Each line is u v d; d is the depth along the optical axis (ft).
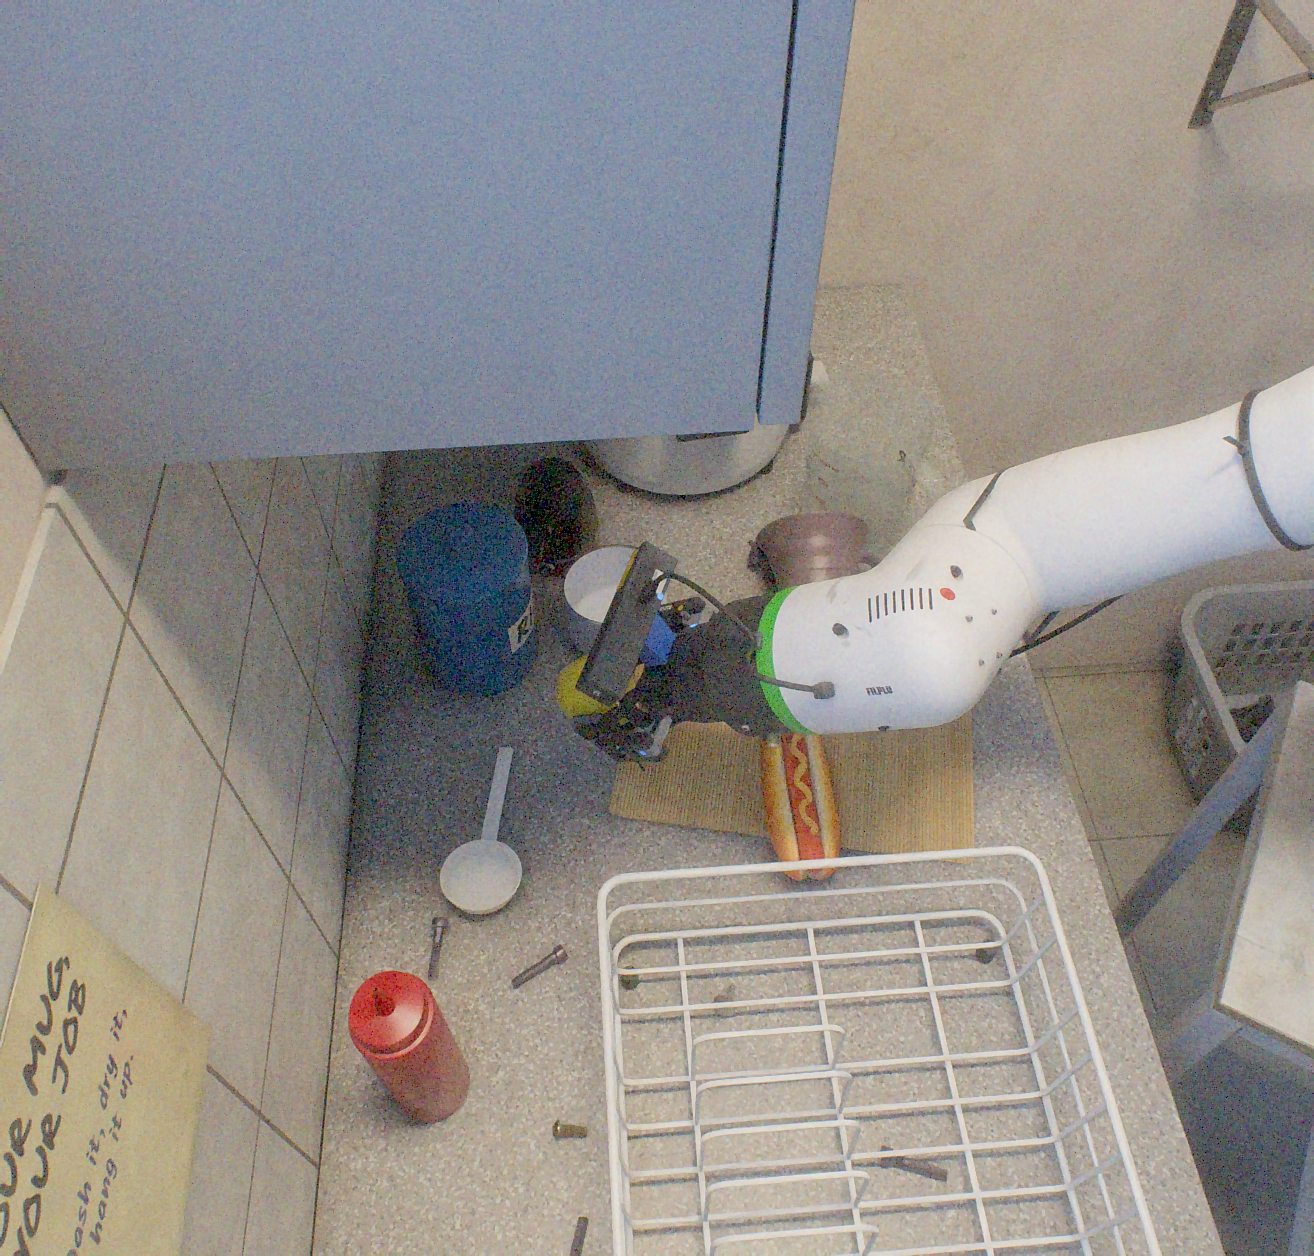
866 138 4.136
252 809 2.331
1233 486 2.143
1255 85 4.084
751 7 1.136
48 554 1.538
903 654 2.231
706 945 2.968
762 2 1.133
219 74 1.150
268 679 2.496
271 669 2.522
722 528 3.834
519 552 3.157
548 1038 2.829
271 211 1.276
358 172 1.246
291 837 2.596
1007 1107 2.724
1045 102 4.076
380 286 1.365
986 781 3.251
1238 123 4.198
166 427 1.516
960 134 4.151
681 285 1.396
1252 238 4.611
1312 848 3.133
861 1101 2.734
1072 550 2.373
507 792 3.241
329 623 3.078
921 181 4.293
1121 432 5.449
